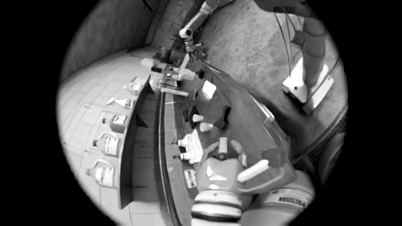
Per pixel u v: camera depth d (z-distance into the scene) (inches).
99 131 14.13
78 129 8.16
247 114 12.10
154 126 28.79
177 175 19.42
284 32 24.18
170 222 7.28
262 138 9.23
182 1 96.75
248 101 18.05
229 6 71.16
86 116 12.58
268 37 34.28
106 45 35.74
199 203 2.07
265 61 38.05
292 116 24.27
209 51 100.55
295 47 21.04
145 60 59.36
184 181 18.75
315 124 14.26
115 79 32.83
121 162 8.87
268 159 2.38
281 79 30.15
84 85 16.48
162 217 7.81
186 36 16.65
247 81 49.06
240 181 2.82
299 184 7.13
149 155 20.02
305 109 17.61
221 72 59.67
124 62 50.23
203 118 22.93
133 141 18.94
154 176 16.19
